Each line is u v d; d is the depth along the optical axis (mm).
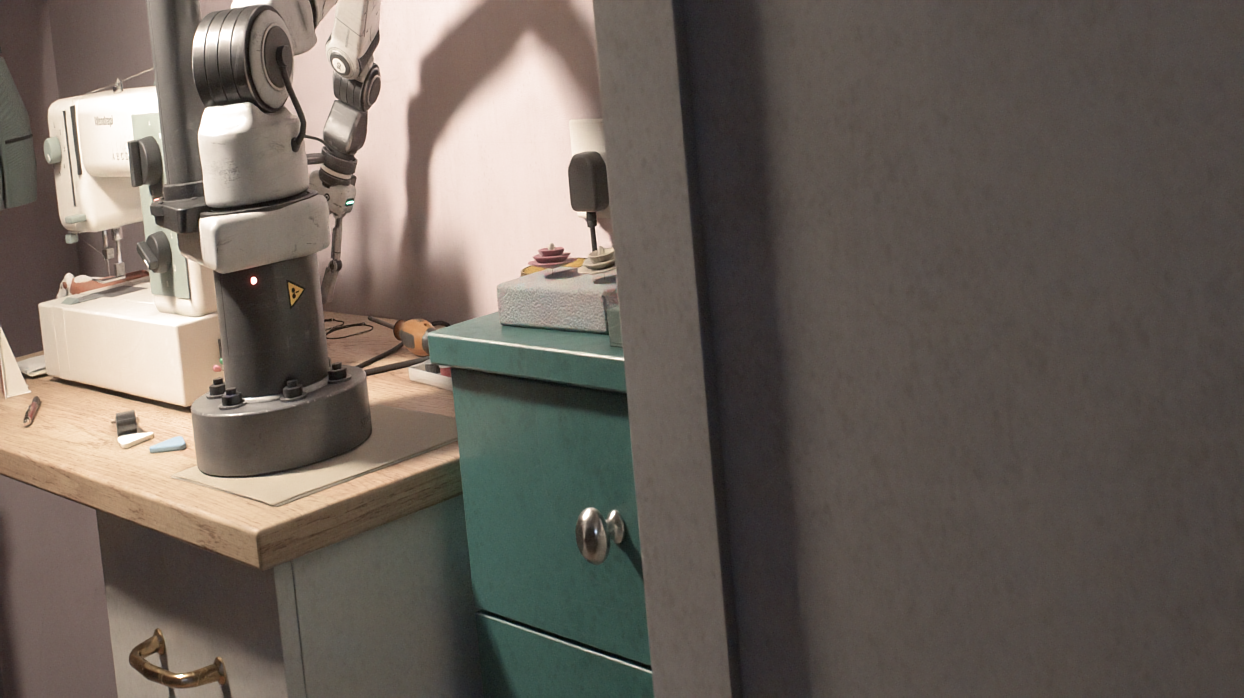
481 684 1619
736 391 948
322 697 1512
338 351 2126
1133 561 762
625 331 1003
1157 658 759
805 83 878
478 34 2086
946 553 845
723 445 962
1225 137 701
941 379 834
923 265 833
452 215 2179
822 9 863
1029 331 790
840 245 874
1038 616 806
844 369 883
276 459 1603
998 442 812
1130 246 743
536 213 2042
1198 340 723
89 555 3152
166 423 1887
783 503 930
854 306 872
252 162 1614
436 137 2185
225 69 1616
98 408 2016
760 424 936
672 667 1009
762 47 899
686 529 983
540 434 1411
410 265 2270
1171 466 741
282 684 1495
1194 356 725
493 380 1454
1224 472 721
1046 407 788
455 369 1497
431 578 1582
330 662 1516
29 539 3081
